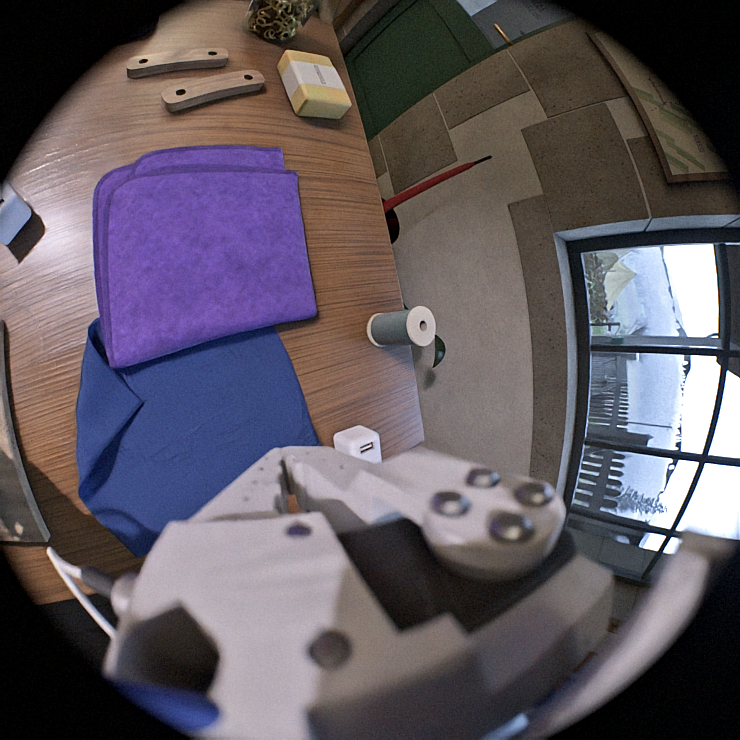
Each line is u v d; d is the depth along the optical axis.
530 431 0.809
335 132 0.200
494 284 0.785
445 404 1.115
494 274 0.773
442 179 0.655
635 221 0.378
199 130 0.126
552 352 0.683
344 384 0.226
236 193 0.149
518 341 0.774
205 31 0.085
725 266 0.252
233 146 0.142
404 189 0.932
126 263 0.111
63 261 0.085
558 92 0.344
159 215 0.118
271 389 0.187
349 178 0.215
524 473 0.858
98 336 0.108
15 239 0.052
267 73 0.144
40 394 0.081
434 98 0.643
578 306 0.736
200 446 0.155
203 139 0.130
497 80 0.449
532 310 0.702
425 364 1.148
